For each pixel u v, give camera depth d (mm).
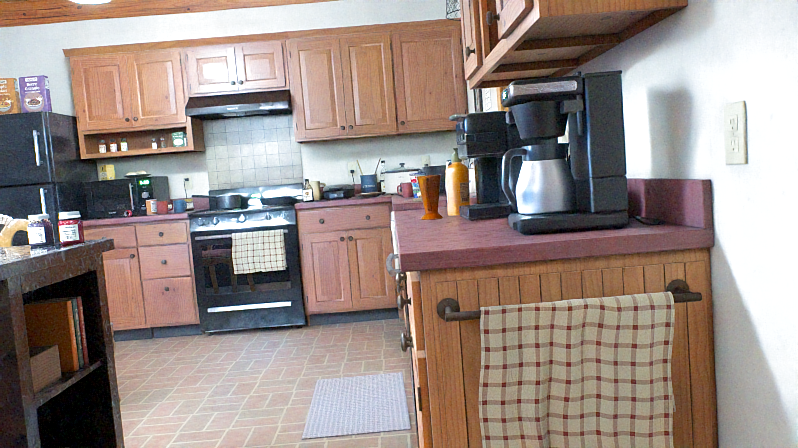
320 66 4981
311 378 3626
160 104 4988
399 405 3077
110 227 4792
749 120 1184
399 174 4946
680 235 1343
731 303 1301
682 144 1459
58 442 2332
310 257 4806
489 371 1292
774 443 1188
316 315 4934
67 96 5309
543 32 1677
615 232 1412
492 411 1299
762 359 1205
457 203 2266
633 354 1284
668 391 1296
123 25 5273
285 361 4011
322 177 5381
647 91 1628
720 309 1347
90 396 2321
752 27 1151
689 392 1388
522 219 1487
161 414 3236
